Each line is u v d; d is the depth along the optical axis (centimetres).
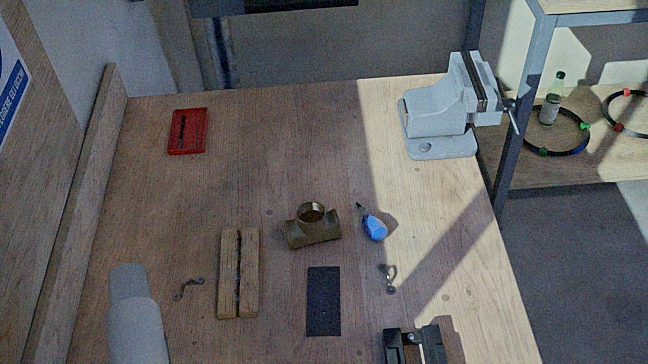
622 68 236.2
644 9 145.7
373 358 83.6
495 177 202.7
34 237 78.7
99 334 87.9
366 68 228.7
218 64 169.4
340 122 116.6
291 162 109.9
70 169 92.3
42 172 82.6
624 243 202.0
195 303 90.8
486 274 91.9
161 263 96.1
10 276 71.7
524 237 205.8
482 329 85.7
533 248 202.5
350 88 123.4
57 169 87.6
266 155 111.4
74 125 95.2
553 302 188.3
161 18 168.7
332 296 90.1
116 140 115.3
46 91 85.7
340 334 85.8
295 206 102.8
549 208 213.8
